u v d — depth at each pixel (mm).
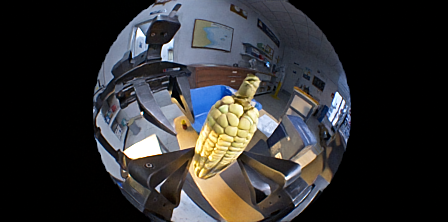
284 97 3332
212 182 177
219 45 1304
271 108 2038
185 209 122
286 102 2757
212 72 900
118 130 462
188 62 1239
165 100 1784
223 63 1672
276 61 2892
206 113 446
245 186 166
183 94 99
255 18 996
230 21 953
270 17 798
